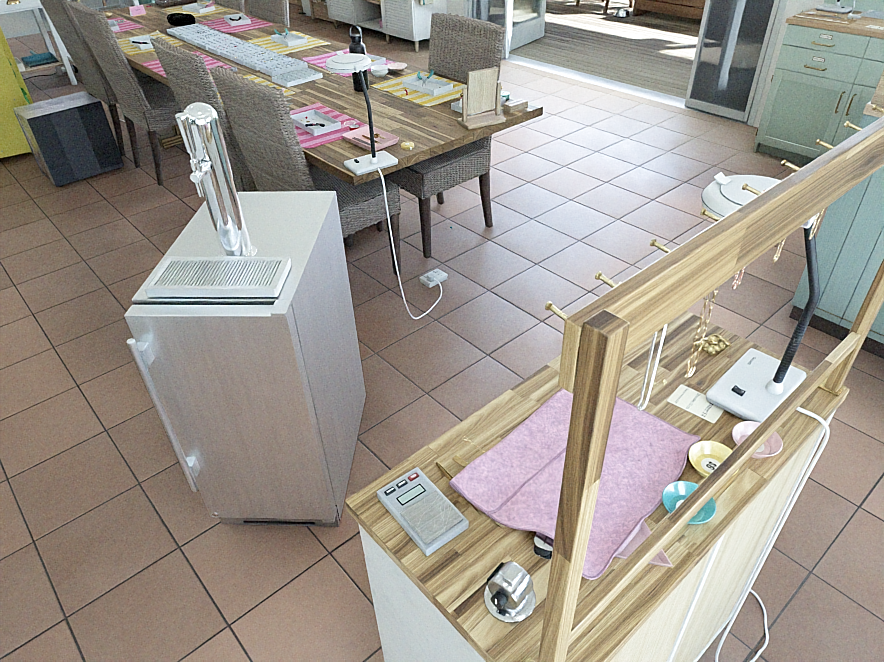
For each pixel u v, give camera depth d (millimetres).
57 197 3886
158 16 4355
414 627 998
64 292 3058
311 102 2857
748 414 1047
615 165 4018
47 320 2882
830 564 1830
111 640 1716
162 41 2799
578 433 454
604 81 5330
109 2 7583
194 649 1692
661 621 954
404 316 2827
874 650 1638
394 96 2889
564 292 2938
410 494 943
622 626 797
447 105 2774
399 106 2781
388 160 2266
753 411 1048
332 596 1797
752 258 562
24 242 3456
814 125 3754
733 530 1017
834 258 2472
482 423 1077
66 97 3996
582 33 6603
